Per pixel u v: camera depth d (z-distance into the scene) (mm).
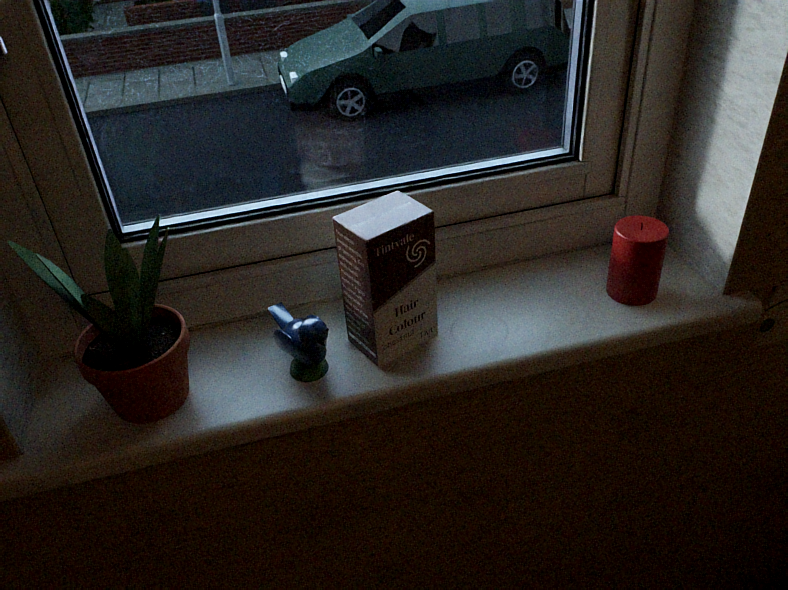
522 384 848
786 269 855
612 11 790
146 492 787
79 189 746
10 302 768
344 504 888
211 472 796
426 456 877
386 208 735
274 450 802
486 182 873
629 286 832
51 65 672
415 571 1013
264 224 825
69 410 761
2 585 810
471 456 900
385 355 782
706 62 796
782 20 679
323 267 860
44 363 826
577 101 857
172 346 702
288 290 866
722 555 1233
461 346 807
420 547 983
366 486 879
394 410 816
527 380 847
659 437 984
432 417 841
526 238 916
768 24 697
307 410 744
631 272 821
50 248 758
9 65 663
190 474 789
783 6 674
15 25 646
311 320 725
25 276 766
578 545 1089
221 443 734
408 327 784
